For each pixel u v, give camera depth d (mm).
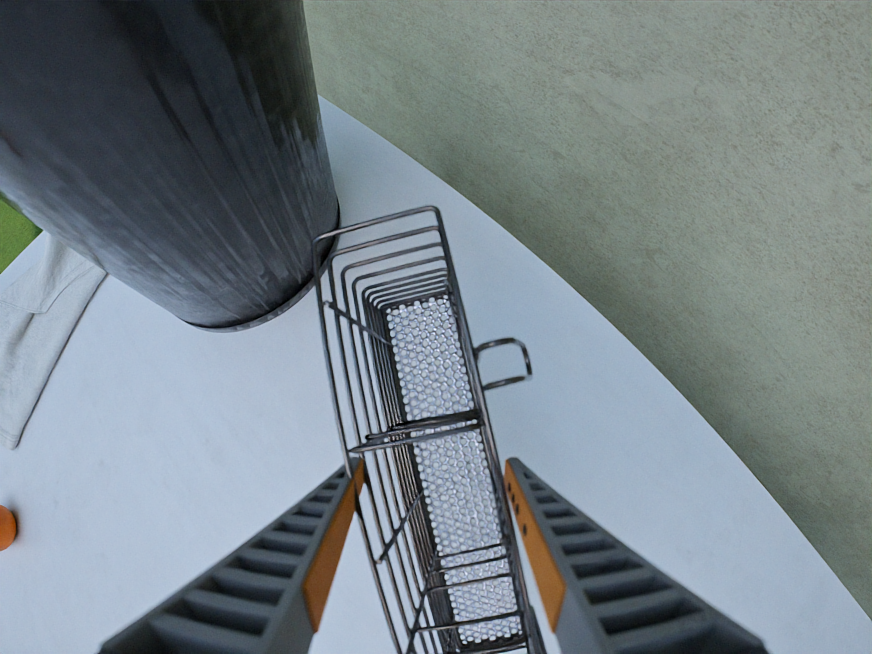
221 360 328
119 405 301
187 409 308
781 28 219
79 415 291
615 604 58
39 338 313
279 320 347
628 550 75
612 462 316
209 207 189
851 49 180
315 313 352
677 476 313
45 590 216
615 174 543
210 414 309
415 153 937
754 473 708
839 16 170
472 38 529
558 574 71
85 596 224
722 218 440
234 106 154
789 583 266
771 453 624
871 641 226
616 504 302
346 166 425
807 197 315
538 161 653
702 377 685
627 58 381
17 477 254
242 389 320
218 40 120
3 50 57
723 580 272
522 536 104
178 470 286
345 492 109
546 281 380
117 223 156
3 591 203
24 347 308
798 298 404
